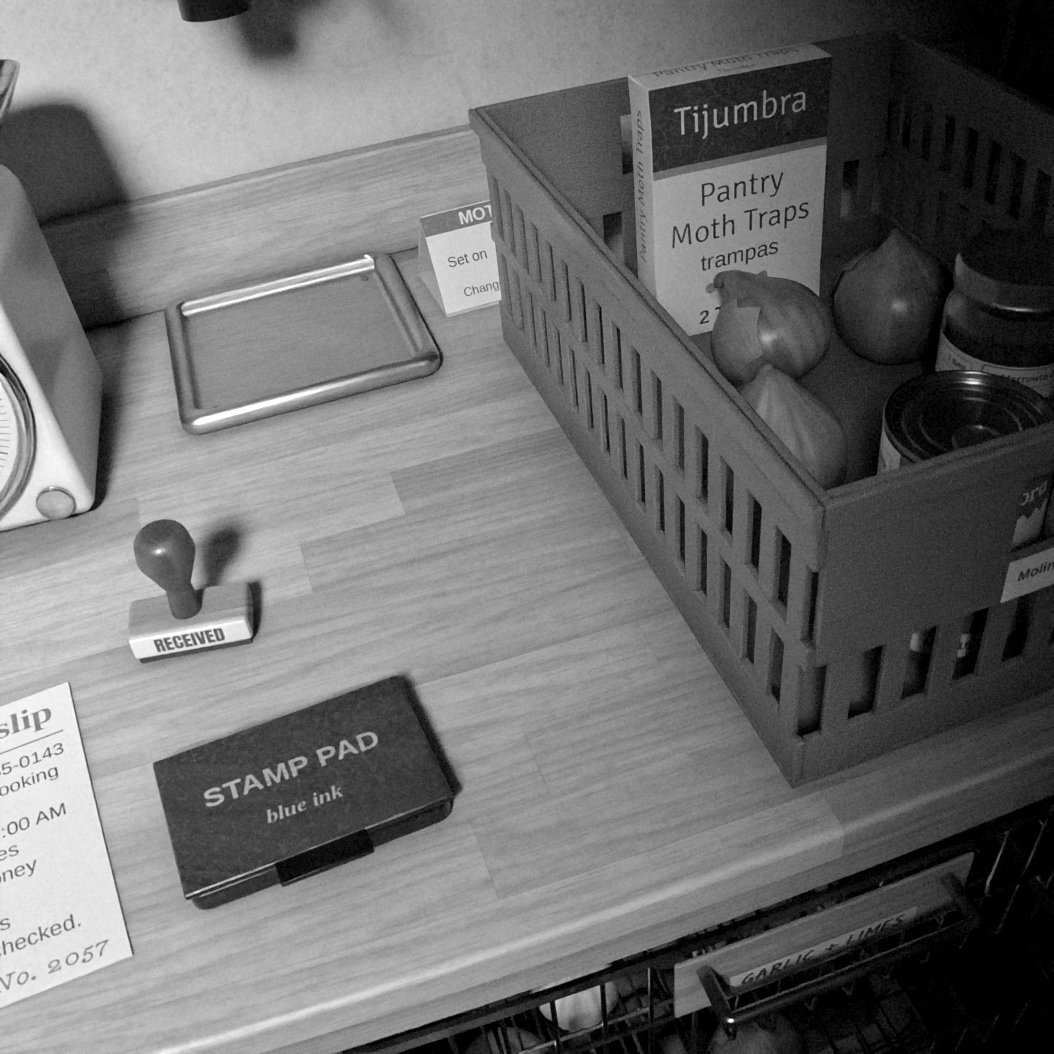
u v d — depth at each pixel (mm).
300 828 486
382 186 863
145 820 516
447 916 469
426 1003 462
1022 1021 977
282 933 468
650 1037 630
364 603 611
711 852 481
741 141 693
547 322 673
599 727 536
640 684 554
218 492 693
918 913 621
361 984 449
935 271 691
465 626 592
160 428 750
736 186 710
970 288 589
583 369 632
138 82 778
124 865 499
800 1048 862
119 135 795
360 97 835
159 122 799
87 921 476
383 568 630
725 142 690
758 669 501
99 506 694
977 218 721
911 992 1206
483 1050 1052
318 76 815
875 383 713
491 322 811
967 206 727
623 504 628
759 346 666
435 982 454
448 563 629
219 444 730
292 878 468
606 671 562
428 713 551
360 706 534
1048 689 525
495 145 653
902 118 768
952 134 992
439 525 653
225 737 527
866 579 430
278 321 832
